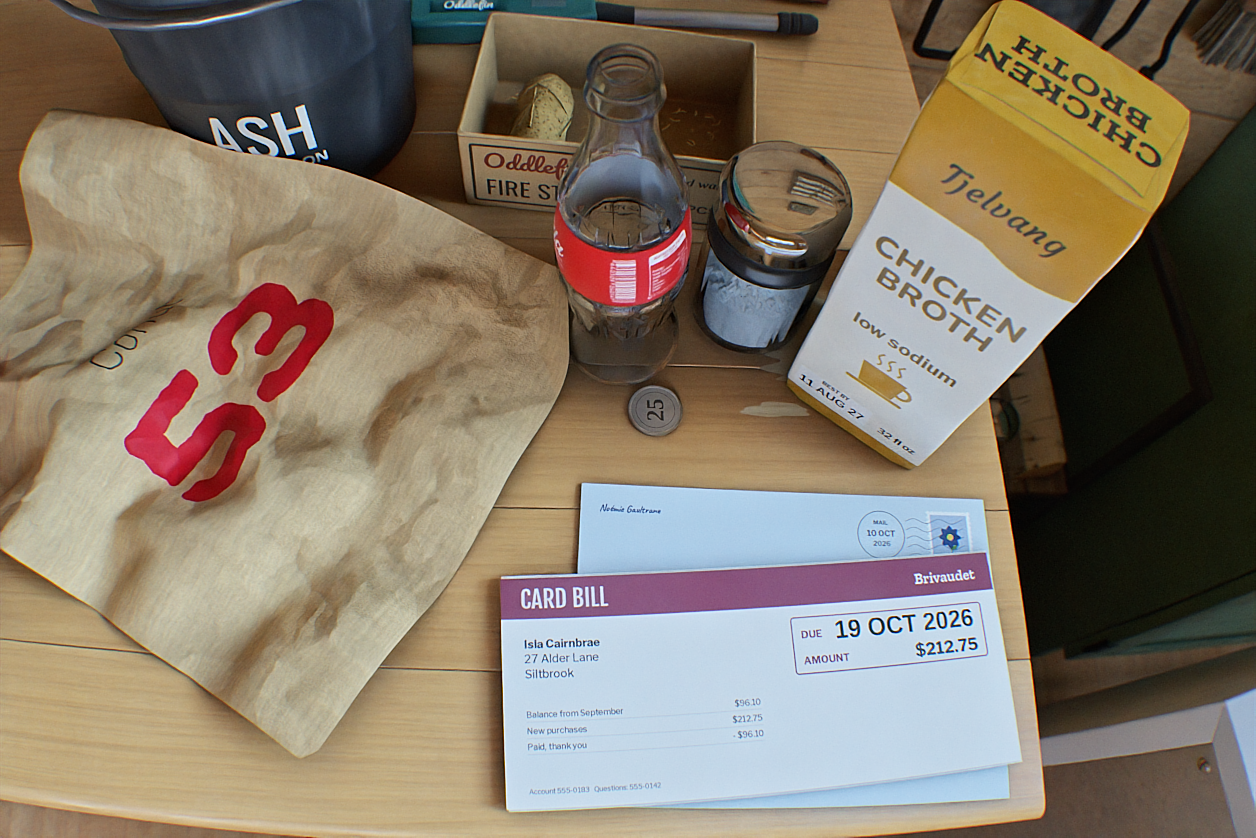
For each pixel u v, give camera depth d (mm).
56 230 398
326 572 353
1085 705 802
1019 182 232
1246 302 791
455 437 369
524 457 381
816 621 354
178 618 336
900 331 316
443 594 355
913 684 345
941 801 328
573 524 370
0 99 456
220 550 341
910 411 349
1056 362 1189
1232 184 802
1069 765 511
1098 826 480
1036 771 335
